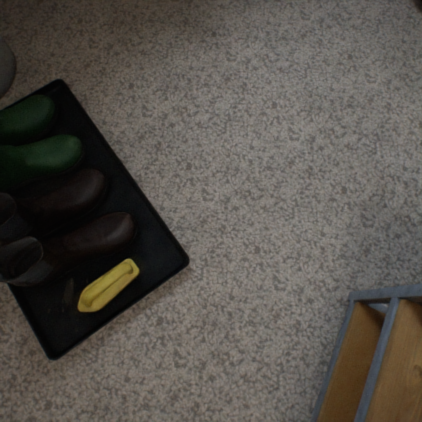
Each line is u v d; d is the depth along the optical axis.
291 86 1.008
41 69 1.018
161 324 0.814
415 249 0.871
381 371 0.567
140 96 0.994
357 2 1.101
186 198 0.905
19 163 0.822
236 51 1.042
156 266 0.848
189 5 1.092
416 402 0.542
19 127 0.889
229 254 0.863
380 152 0.949
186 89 1.002
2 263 0.707
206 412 0.761
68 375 0.780
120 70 1.019
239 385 0.777
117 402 0.765
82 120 0.964
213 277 0.847
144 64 1.026
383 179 0.926
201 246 0.869
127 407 0.762
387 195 0.912
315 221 0.890
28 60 1.027
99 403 0.764
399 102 0.995
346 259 0.862
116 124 0.967
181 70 1.021
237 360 0.792
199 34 1.060
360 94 1.002
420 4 1.101
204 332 0.809
